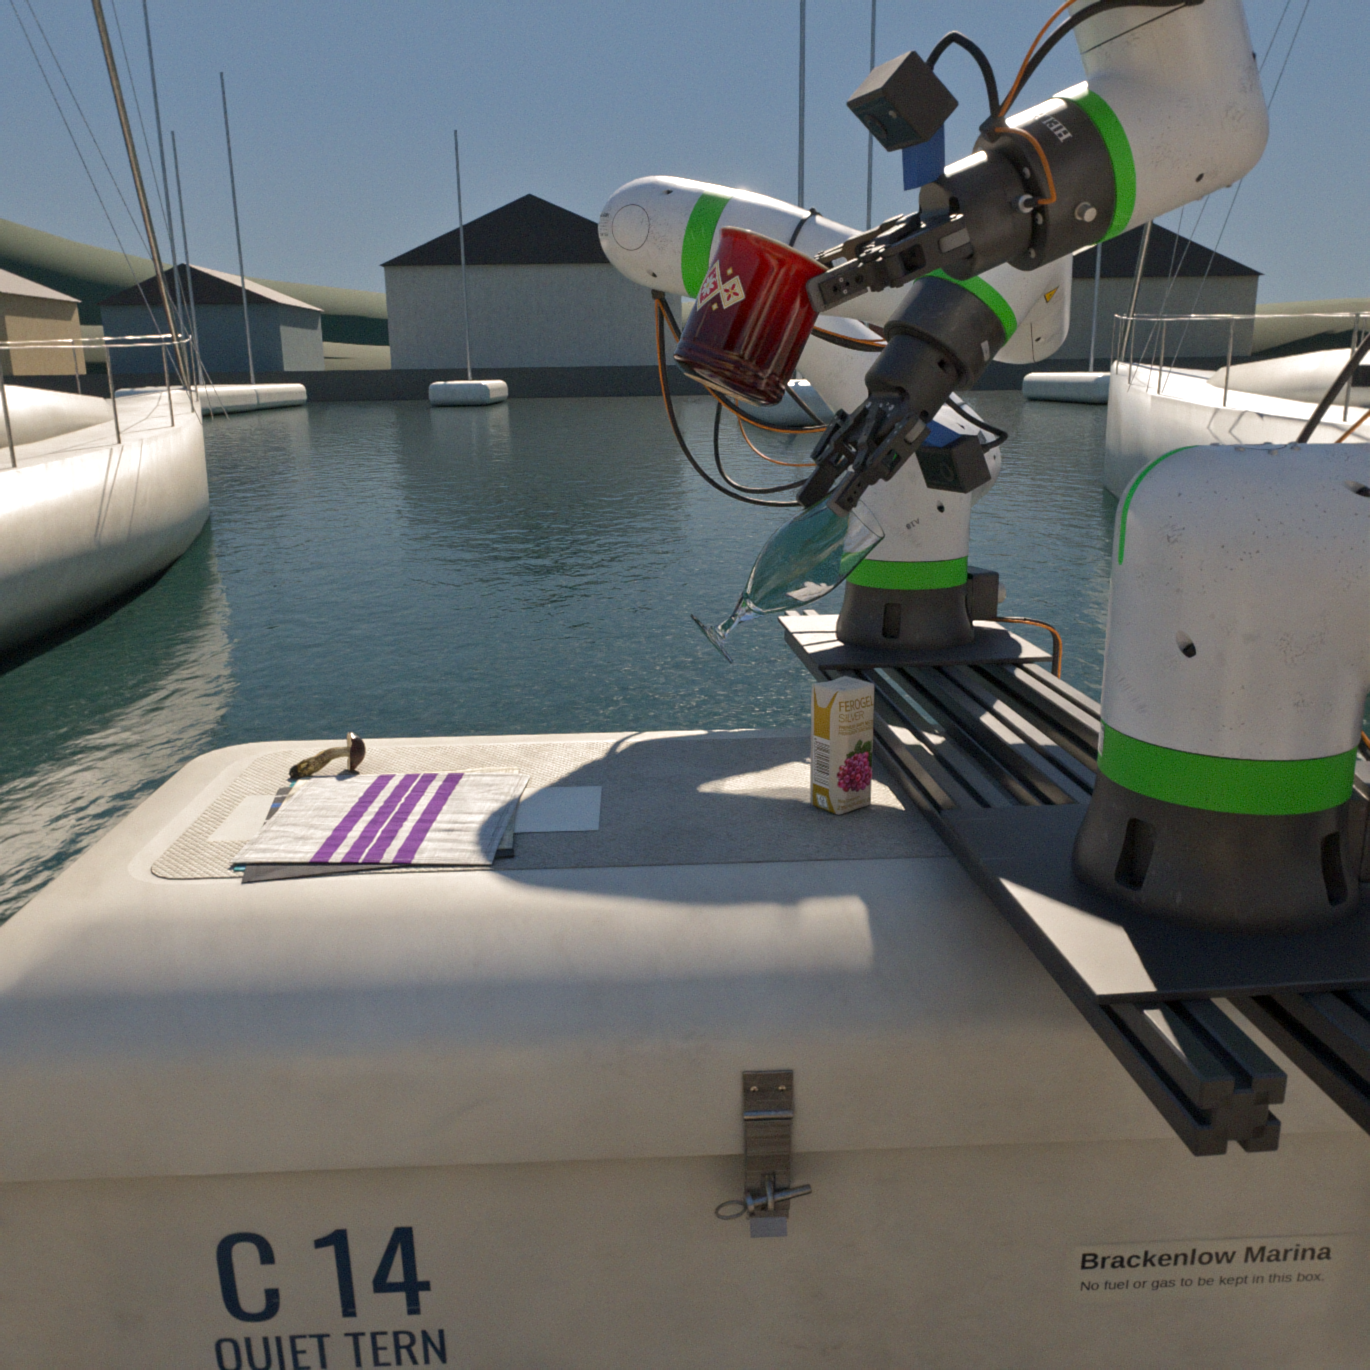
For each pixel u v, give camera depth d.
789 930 0.781
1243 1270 0.821
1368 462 0.607
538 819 0.928
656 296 1.388
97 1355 0.805
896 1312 0.821
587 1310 0.810
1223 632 0.602
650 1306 0.811
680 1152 0.755
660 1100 0.744
